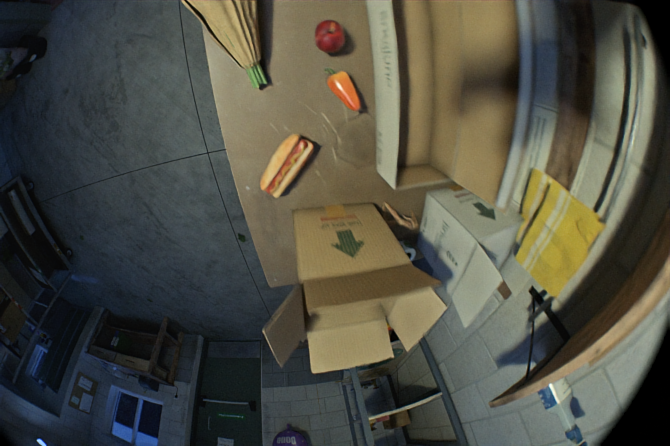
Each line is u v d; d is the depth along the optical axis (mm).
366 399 1701
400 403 1259
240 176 496
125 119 1123
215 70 371
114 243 1636
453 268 469
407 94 427
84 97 958
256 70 359
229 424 1588
